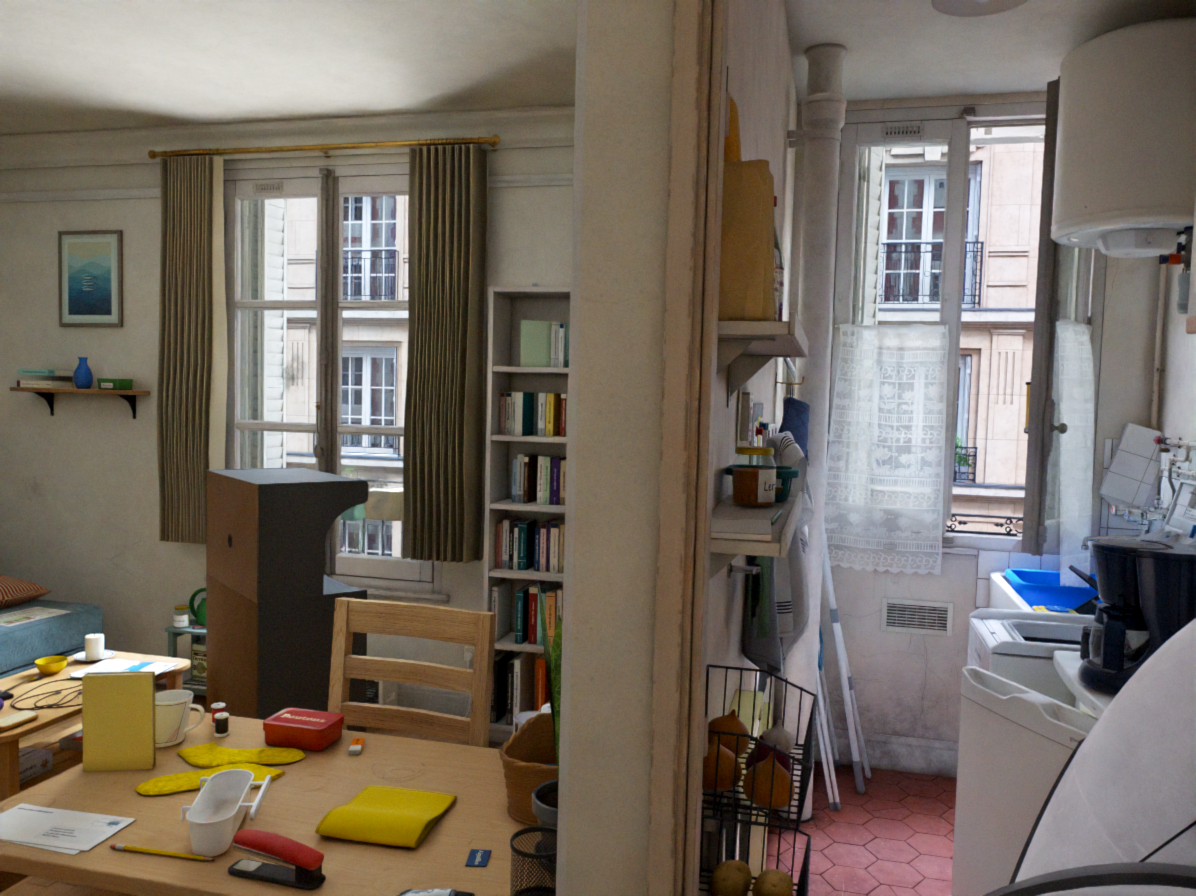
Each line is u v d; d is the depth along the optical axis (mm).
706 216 1040
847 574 3704
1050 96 3076
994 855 2163
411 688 4187
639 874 1091
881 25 2878
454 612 2145
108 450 4526
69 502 4599
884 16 2810
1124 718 298
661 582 1048
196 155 4196
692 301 1028
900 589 3657
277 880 1329
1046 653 2329
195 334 4186
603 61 1048
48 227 4540
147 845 1433
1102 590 1997
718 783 1277
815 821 3219
